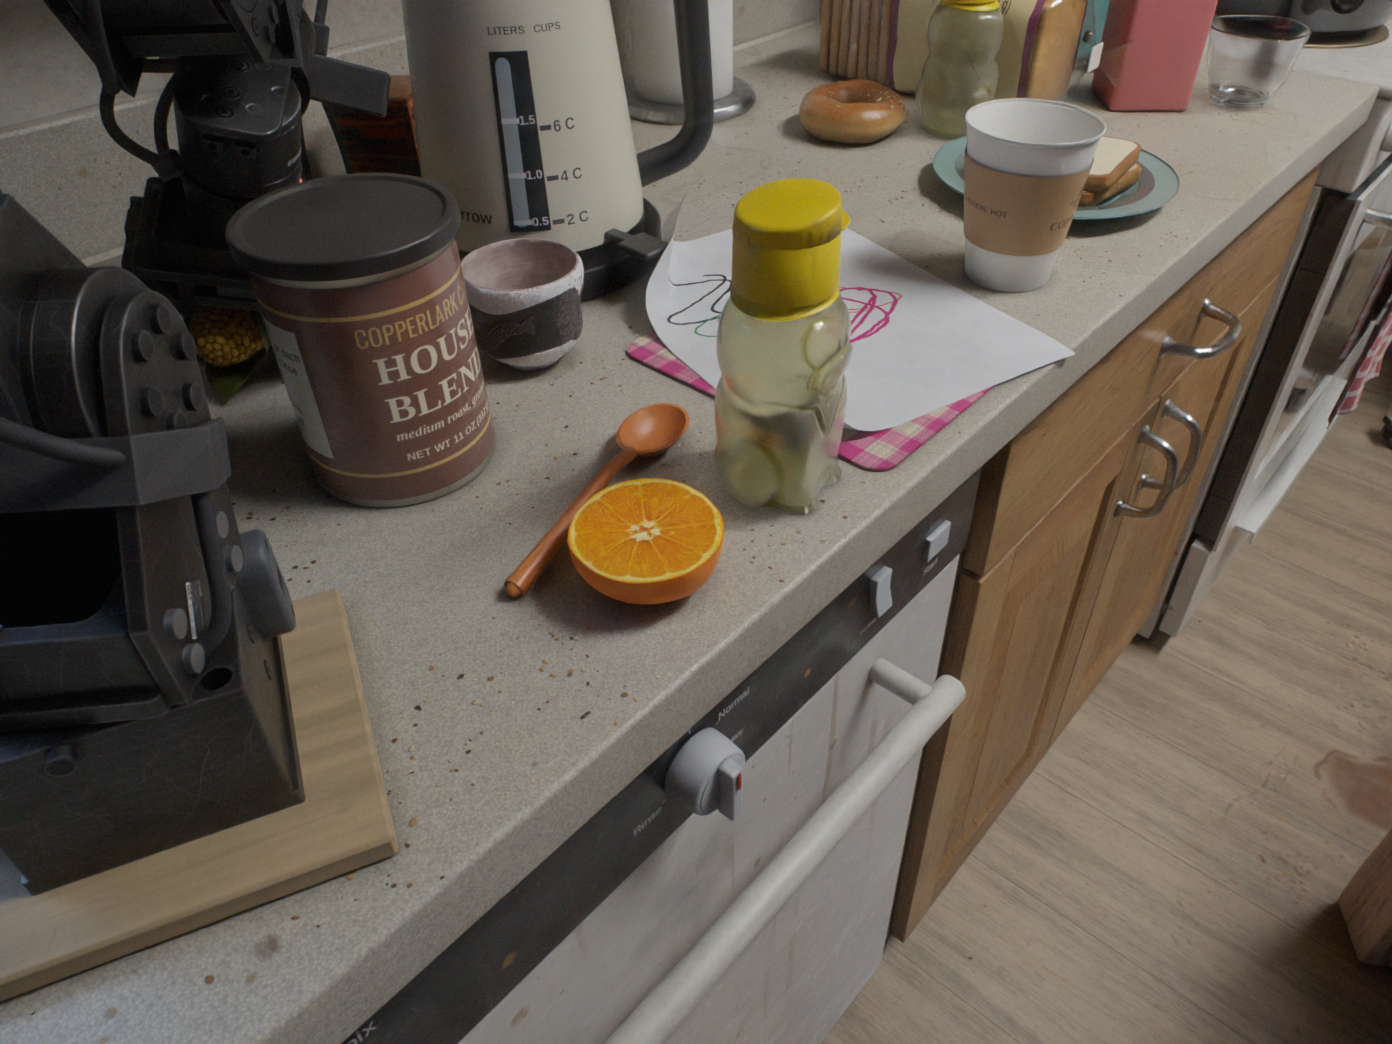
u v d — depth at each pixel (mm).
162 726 323
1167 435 1113
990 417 585
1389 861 1204
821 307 451
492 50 600
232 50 461
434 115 638
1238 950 1272
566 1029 558
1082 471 881
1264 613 1731
